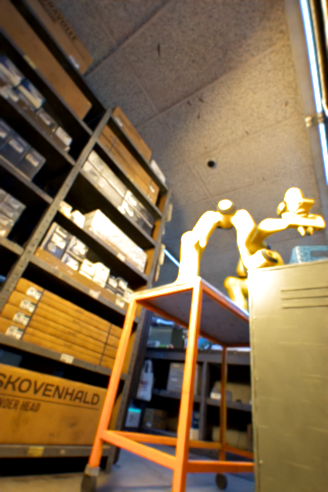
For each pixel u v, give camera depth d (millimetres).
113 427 1350
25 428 971
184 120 2331
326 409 597
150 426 2798
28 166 1224
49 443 1034
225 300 1130
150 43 1881
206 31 1762
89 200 1712
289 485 560
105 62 2041
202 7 1663
